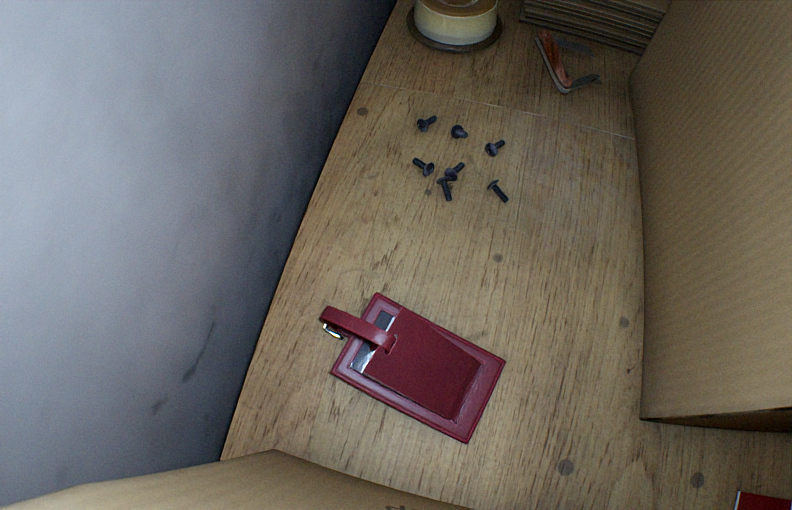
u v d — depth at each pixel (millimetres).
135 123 190
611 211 353
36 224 142
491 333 310
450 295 322
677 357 248
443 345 275
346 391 293
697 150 267
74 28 135
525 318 314
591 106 405
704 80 261
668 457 265
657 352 276
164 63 198
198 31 218
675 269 276
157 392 255
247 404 288
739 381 180
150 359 243
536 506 256
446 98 407
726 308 207
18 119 122
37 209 141
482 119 396
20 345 140
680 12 301
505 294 322
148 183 213
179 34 202
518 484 263
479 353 297
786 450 257
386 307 301
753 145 200
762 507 236
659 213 315
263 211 373
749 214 198
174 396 277
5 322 131
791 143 166
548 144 383
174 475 136
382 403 289
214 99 255
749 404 168
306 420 284
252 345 408
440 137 386
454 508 242
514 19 465
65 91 141
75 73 143
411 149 381
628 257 334
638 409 282
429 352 269
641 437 273
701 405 208
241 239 342
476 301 320
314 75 410
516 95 410
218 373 343
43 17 118
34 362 149
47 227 149
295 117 392
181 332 276
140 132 196
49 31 123
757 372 168
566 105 405
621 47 442
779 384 151
